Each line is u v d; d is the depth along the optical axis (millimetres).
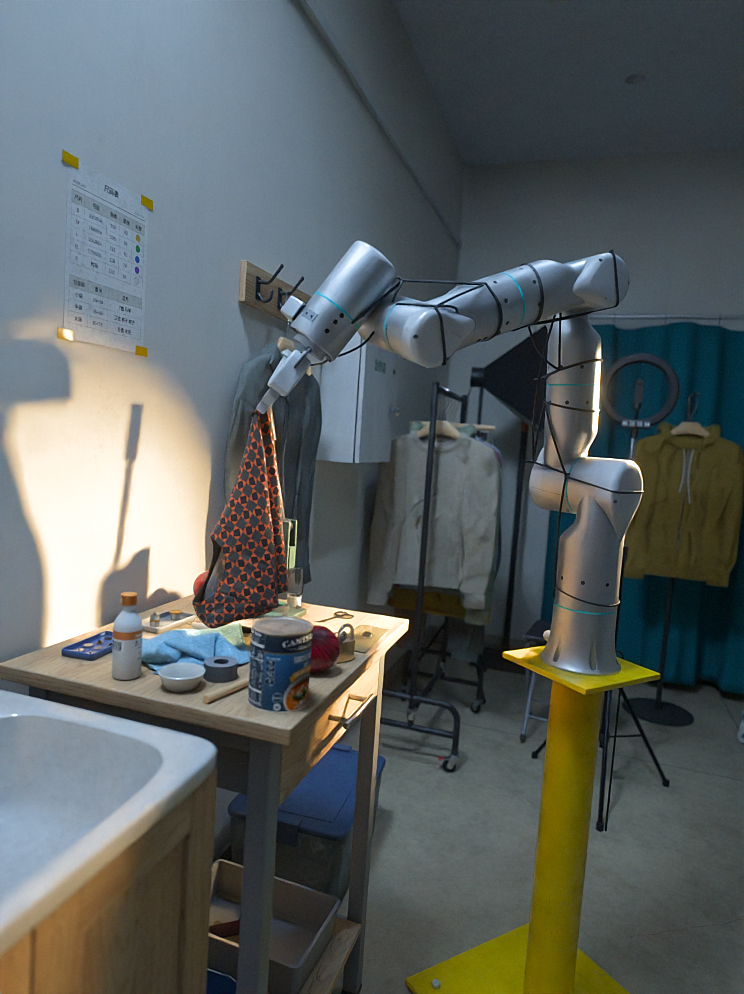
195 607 1138
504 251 3887
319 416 2032
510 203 3860
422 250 3206
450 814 2206
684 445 3005
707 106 3084
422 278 3252
